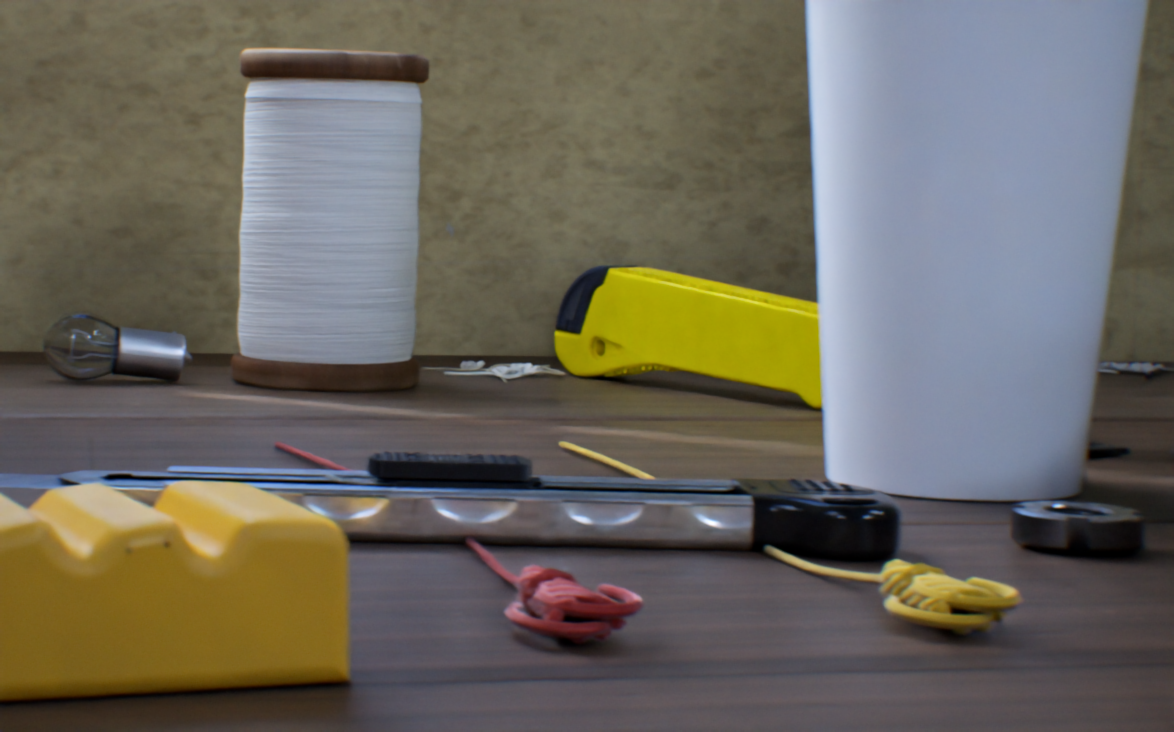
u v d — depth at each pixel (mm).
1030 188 616
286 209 830
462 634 439
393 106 833
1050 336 624
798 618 464
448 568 504
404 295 844
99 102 963
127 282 970
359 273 830
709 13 1024
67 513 399
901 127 620
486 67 1001
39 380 836
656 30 1018
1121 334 1082
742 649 434
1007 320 620
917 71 616
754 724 378
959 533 572
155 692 385
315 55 822
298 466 652
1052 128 615
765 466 682
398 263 840
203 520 400
